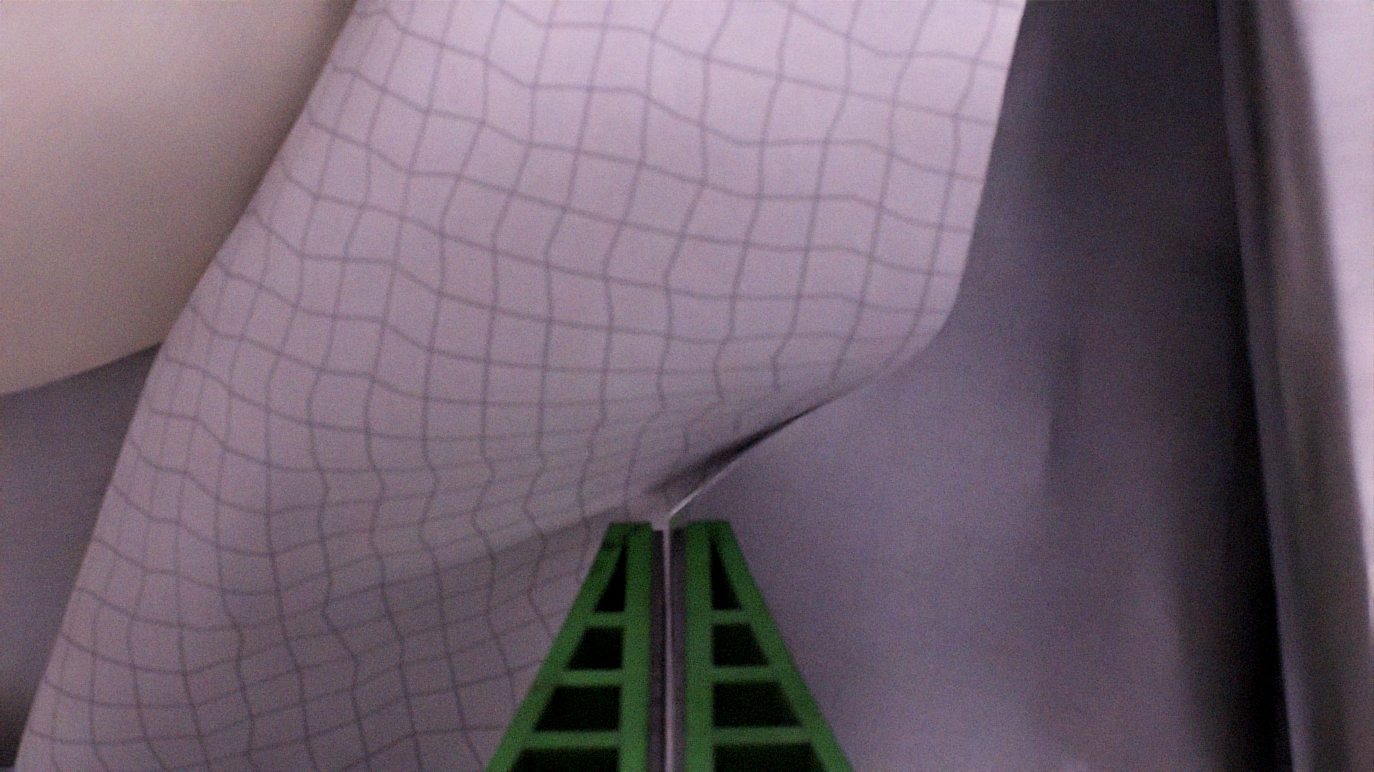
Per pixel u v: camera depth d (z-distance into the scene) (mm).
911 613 317
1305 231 249
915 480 319
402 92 266
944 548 317
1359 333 248
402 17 268
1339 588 249
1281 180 250
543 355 266
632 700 265
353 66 273
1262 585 317
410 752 313
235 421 281
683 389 271
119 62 274
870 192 254
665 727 279
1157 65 317
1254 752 315
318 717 307
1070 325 316
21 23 271
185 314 290
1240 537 315
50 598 351
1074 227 317
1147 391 314
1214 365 315
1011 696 313
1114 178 317
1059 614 313
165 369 292
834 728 317
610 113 256
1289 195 250
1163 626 312
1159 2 318
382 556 290
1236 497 315
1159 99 317
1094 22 319
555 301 263
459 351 268
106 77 274
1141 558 312
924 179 252
